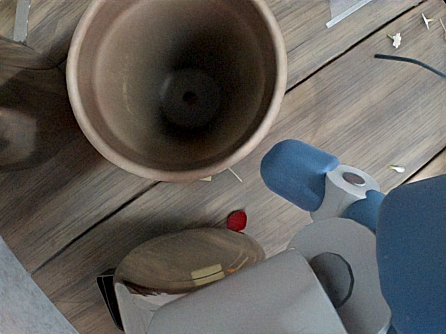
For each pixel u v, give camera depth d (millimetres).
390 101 220
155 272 148
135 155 132
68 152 217
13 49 139
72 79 115
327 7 209
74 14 202
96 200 223
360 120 222
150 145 149
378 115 221
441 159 228
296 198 76
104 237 227
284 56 117
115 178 221
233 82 178
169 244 189
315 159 73
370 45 214
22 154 162
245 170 224
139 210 225
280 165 77
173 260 162
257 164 223
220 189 225
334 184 66
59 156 217
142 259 167
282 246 233
